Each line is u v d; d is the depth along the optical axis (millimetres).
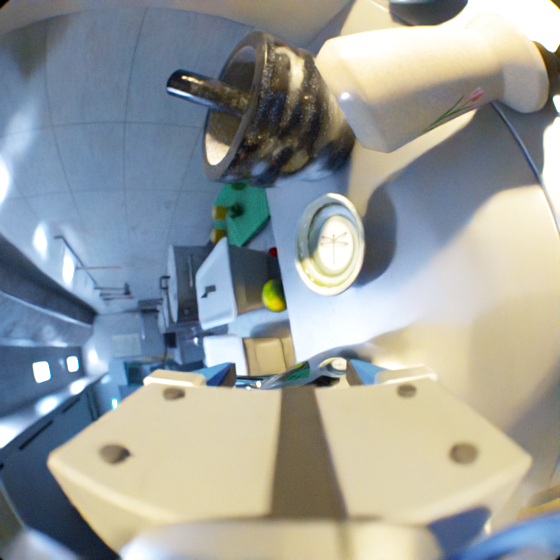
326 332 254
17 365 1072
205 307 659
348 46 66
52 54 134
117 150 479
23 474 675
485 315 116
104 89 289
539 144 64
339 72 74
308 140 164
